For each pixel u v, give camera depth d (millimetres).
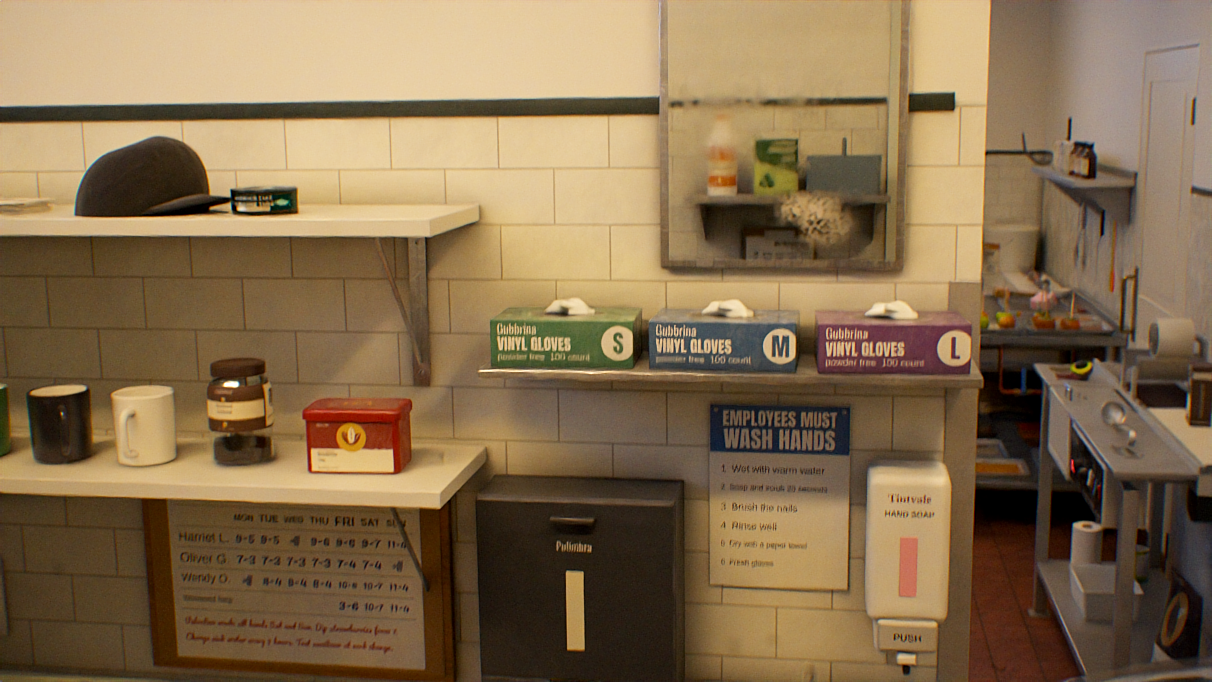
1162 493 4755
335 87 1873
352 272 1916
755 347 1704
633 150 1821
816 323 1739
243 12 1875
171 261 1957
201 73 1900
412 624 1976
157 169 1730
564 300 1872
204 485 1750
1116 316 5822
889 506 1750
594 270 1858
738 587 1904
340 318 1931
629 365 1738
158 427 1835
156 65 1909
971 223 1766
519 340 1751
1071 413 4053
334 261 1917
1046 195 7784
